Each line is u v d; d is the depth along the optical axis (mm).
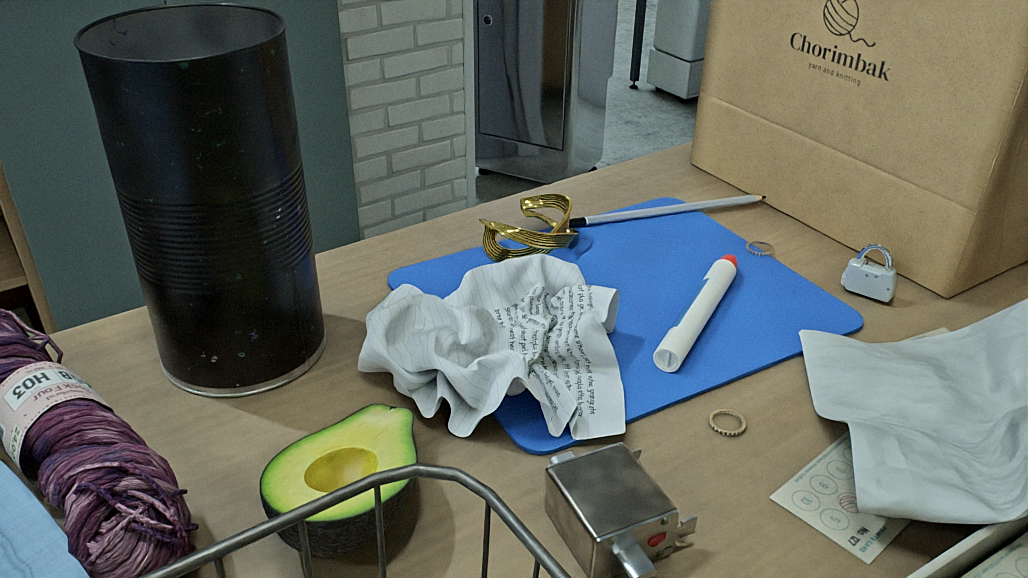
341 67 1742
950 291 585
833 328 555
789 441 470
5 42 1386
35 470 436
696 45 3241
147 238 446
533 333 501
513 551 405
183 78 395
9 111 1435
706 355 529
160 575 254
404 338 504
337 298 584
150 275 462
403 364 495
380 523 297
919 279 603
